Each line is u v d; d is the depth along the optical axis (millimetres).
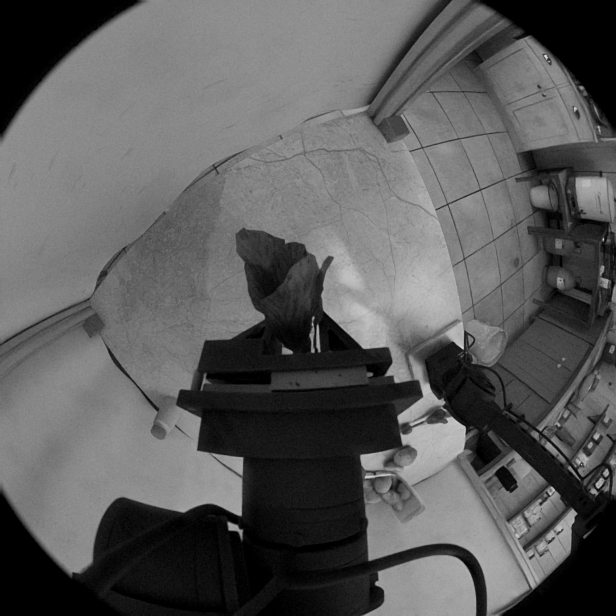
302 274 99
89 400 266
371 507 747
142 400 412
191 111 130
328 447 64
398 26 59
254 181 296
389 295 385
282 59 102
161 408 385
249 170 288
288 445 65
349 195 317
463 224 1092
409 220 338
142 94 71
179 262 328
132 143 118
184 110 123
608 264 427
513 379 1146
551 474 106
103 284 317
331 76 161
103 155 98
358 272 365
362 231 340
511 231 1123
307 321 112
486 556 232
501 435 215
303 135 273
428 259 367
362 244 348
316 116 825
